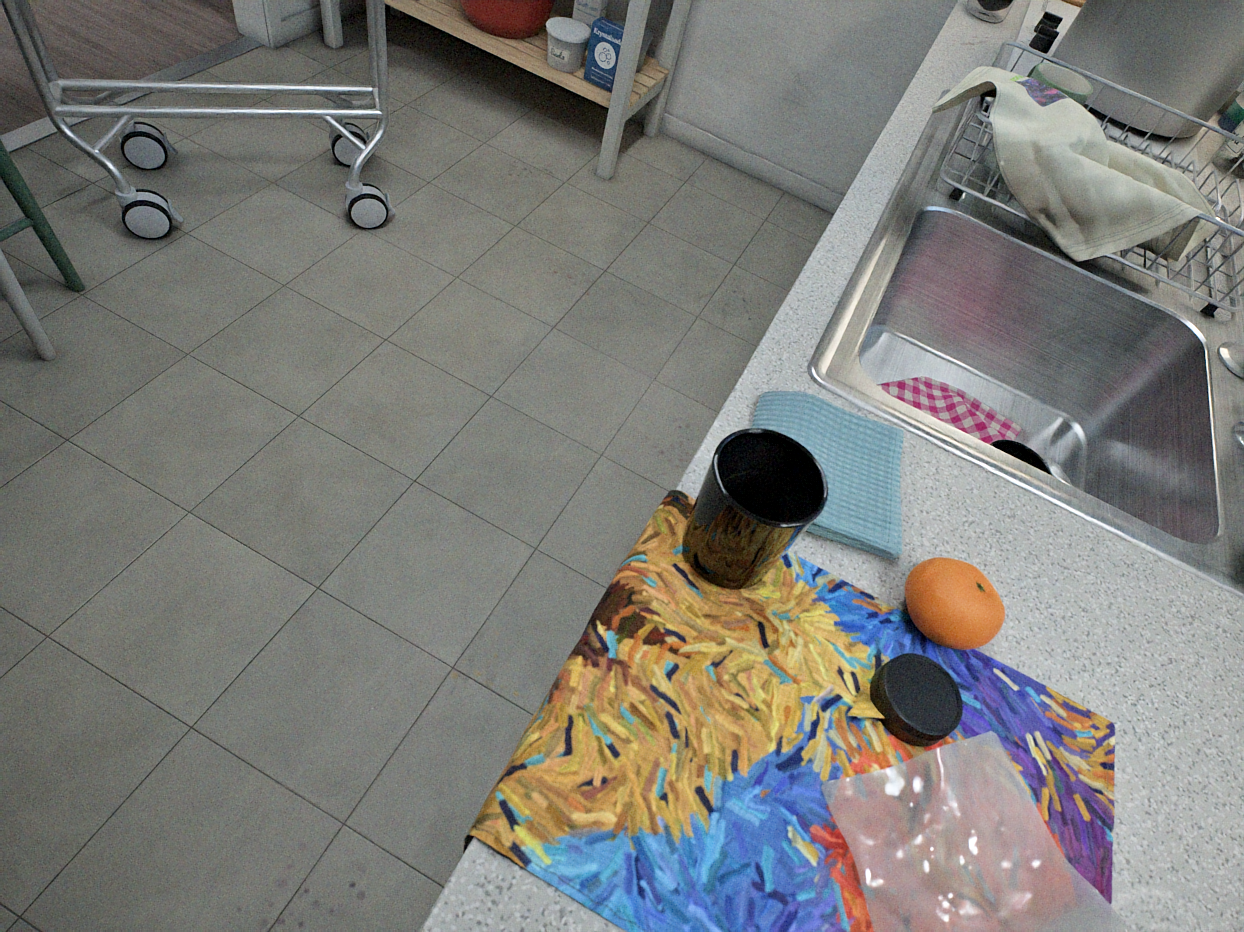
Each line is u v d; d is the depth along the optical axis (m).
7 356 1.575
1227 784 0.532
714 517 0.486
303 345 1.761
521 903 0.398
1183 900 0.475
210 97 2.259
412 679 1.352
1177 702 0.566
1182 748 0.542
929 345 1.068
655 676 0.488
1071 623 0.590
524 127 2.529
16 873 1.071
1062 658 0.567
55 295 1.696
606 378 1.906
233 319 1.764
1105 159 0.905
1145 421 0.914
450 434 1.697
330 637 1.366
